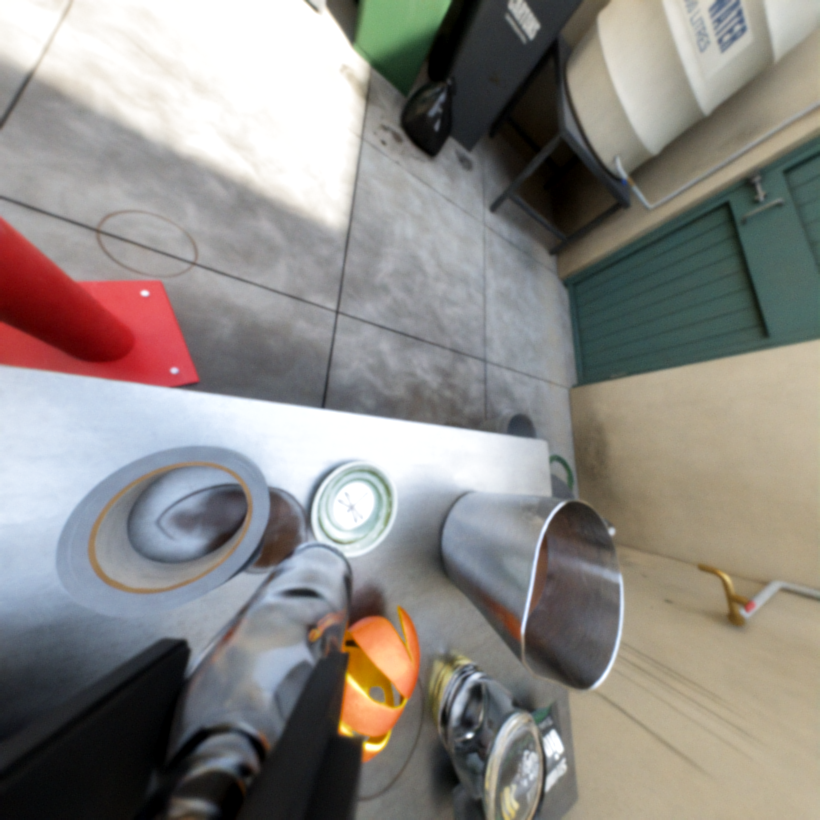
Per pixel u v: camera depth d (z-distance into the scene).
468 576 0.278
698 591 1.123
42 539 0.187
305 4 1.481
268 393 1.019
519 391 1.852
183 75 1.084
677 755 0.473
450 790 0.298
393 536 0.316
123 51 0.995
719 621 0.907
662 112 1.491
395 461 0.335
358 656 0.263
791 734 0.537
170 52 1.076
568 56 1.789
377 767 0.265
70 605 0.188
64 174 0.848
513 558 0.243
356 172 1.510
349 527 0.283
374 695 0.275
